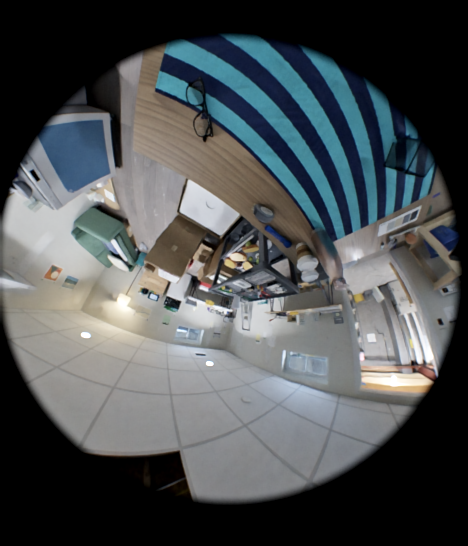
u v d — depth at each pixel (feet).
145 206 3.593
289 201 0.892
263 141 0.501
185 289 8.563
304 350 4.476
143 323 6.865
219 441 0.888
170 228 3.088
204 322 10.195
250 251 2.695
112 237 3.615
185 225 3.457
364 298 6.340
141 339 5.730
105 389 1.062
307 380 3.377
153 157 0.642
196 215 3.331
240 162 0.684
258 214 0.949
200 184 0.913
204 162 0.713
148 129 0.410
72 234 2.324
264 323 7.979
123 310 6.209
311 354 4.042
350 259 1.251
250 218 1.198
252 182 0.825
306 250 1.182
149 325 7.105
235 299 3.083
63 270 2.355
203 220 3.489
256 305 9.763
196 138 0.529
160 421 1.043
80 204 2.272
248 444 0.830
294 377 3.984
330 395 2.030
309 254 1.126
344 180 0.511
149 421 0.926
